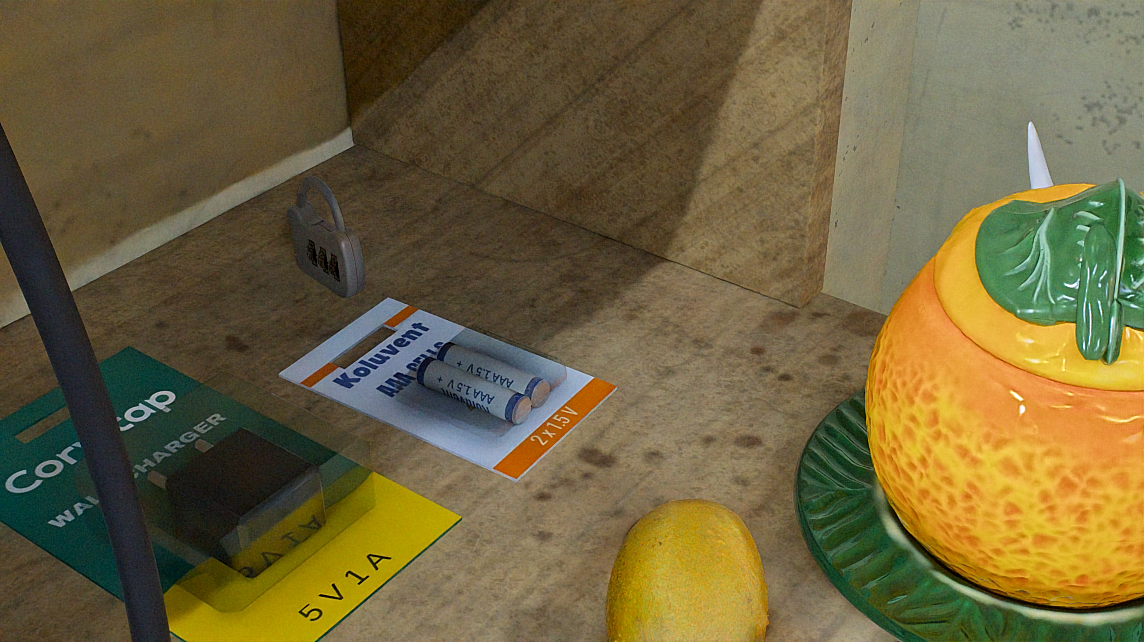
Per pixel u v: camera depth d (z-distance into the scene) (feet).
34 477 1.493
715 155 1.724
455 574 1.370
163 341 1.710
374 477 1.487
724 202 1.749
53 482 1.486
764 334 1.708
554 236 1.909
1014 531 1.169
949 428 1.179
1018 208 1.197
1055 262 1.133
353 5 2.006
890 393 1.241
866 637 1.296
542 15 1.794
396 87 2.029
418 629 1.310
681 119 1.731
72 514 1.444
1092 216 1.124
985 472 1.161
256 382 1.638
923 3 3.766
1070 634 1.228
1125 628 1.230
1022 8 3.603
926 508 1.224
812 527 1.338
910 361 1.219
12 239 0.715
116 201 1.834
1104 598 1.213
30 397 1.619
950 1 3.716
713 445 1.531
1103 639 1.222
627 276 1.822
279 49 1.975
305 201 1.789
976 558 1.215
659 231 1.839
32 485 1.483
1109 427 1.115
